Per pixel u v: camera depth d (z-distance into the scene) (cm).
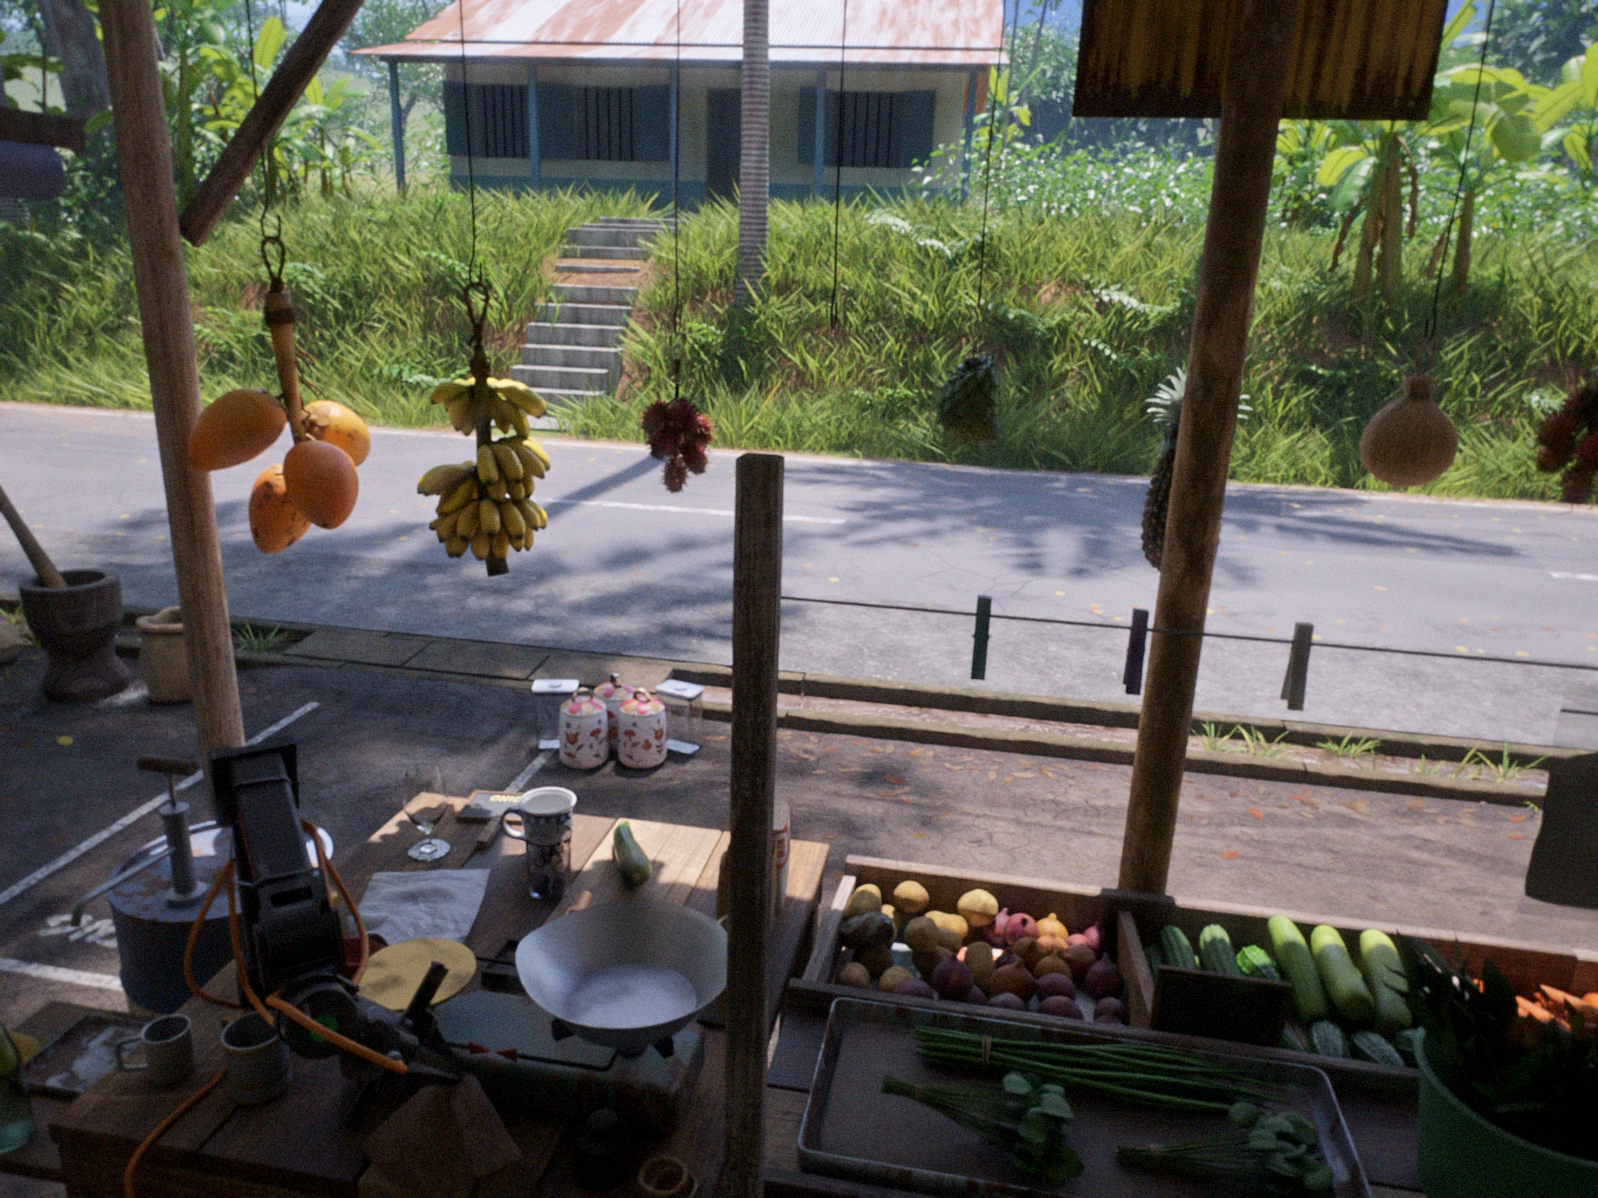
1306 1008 161.0
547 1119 129.6
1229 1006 130.9
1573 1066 108.5
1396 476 159.2
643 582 606.5
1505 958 173.4
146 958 178.2
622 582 605.2
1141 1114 120.0
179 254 189.6
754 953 97.7
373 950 156.1
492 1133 111.5
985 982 165.1
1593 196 1483.5
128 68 178.0
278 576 594.8
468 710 445.9
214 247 1374.5
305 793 377.1
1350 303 1159.5
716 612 559.9
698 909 172.2
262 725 428.7
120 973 187.6
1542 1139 109.4
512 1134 126.7
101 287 1399.9
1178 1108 120.4
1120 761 421.0
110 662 452.5
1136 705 457.8
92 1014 174.9
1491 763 430.7
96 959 287.2
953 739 431.1
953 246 1247.9
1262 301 1192.6
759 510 86.0
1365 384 1084.9
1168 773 178.7
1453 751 432.0
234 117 2965.6
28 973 280.9
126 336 1343.4
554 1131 127.9
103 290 1379.5
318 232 1442.8
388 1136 122.0
